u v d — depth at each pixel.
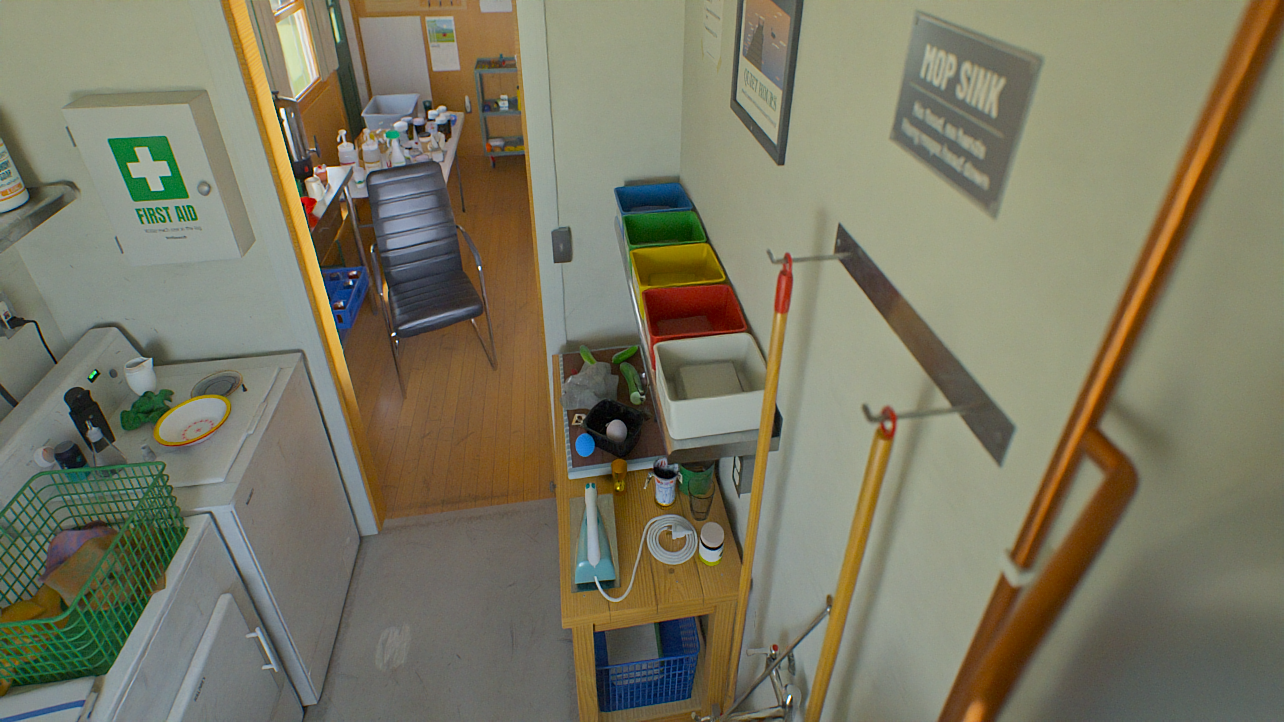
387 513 3.004
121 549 1.457
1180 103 0.457
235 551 1.878
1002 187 0.642
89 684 1.345
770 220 1.354
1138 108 0.490
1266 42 0.364
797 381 1.259
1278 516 0.140
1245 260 0.421
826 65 1.032
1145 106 0.484
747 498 1.686
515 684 2.377
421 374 3.829
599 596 1.639
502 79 6.430
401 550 2.842
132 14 1.806
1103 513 0.438
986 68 0.654
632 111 2.169
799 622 1.344
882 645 0.974
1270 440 0.413
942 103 0.731
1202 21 0.438
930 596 0.830
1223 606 0.141
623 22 2.026
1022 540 0.583
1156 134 0.477
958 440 0.747
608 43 2.049
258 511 1.956
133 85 1.892
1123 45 0.499
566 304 2.497
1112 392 0.490
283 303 2.305
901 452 0.879
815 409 1.176
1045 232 0.592
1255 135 0.410
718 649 1.807
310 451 2.373
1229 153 0.426
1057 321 0.585
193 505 1.788
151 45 1.850
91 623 1.503
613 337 2.609
